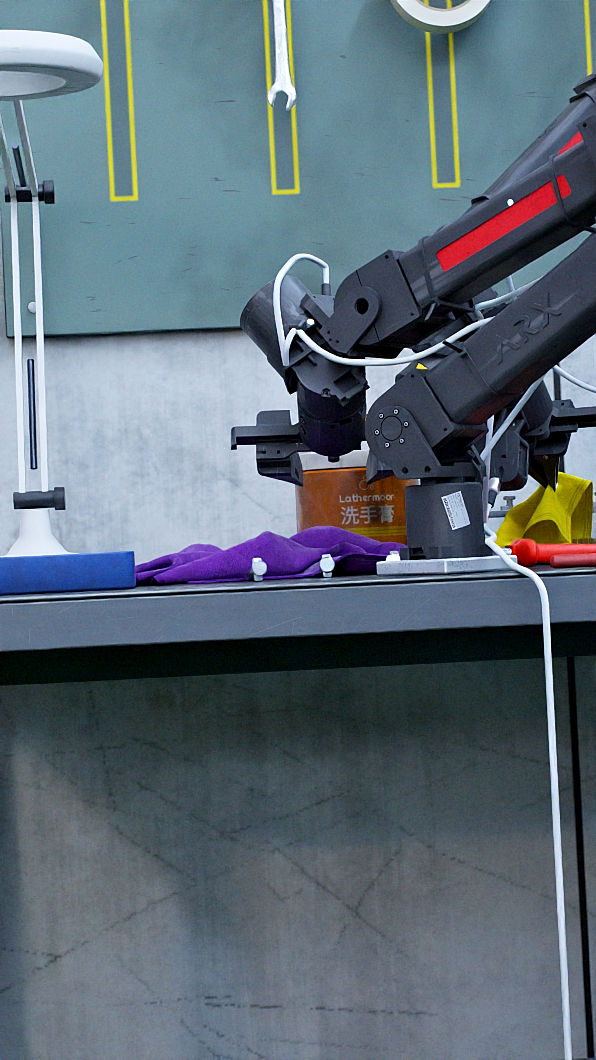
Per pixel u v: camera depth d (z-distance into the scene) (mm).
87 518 2471
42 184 2388
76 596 1732
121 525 2473
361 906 2481
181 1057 2470
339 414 1900
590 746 2495
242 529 2479
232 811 2475
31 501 2291
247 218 2465
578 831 2493
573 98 2077
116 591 1762
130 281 2458
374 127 2472
